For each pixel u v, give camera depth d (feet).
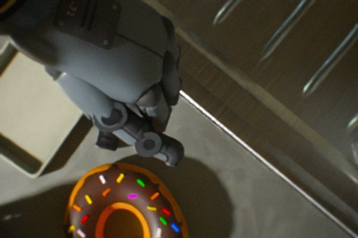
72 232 2.256
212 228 2.376
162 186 2.294
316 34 2.407
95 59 1.865
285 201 2.380
